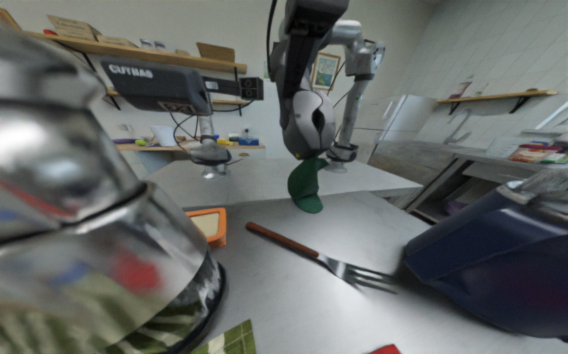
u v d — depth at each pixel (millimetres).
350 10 1182
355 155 502
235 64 1062
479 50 1123
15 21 827
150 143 1173
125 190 54
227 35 1088
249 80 229
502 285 102
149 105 142
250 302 128
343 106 1718
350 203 295
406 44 1462
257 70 1275
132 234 51
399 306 129
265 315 120
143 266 55
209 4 973
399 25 1340
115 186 50
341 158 530
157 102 136
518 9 954
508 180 732
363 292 139
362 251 184
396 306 129
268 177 482
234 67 1098
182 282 71
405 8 1270
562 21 833
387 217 255
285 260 168
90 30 831
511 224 85
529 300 95
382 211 272
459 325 119
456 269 106
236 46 1140
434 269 119
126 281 51
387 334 112
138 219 53
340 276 151
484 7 1078
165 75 121
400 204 522
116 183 50
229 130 1545
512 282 98
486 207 115
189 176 462
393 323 118
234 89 240
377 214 262
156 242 59
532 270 91
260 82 232
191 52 1096
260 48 1186
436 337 111
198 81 157
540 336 103
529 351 106
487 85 1066
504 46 1019
